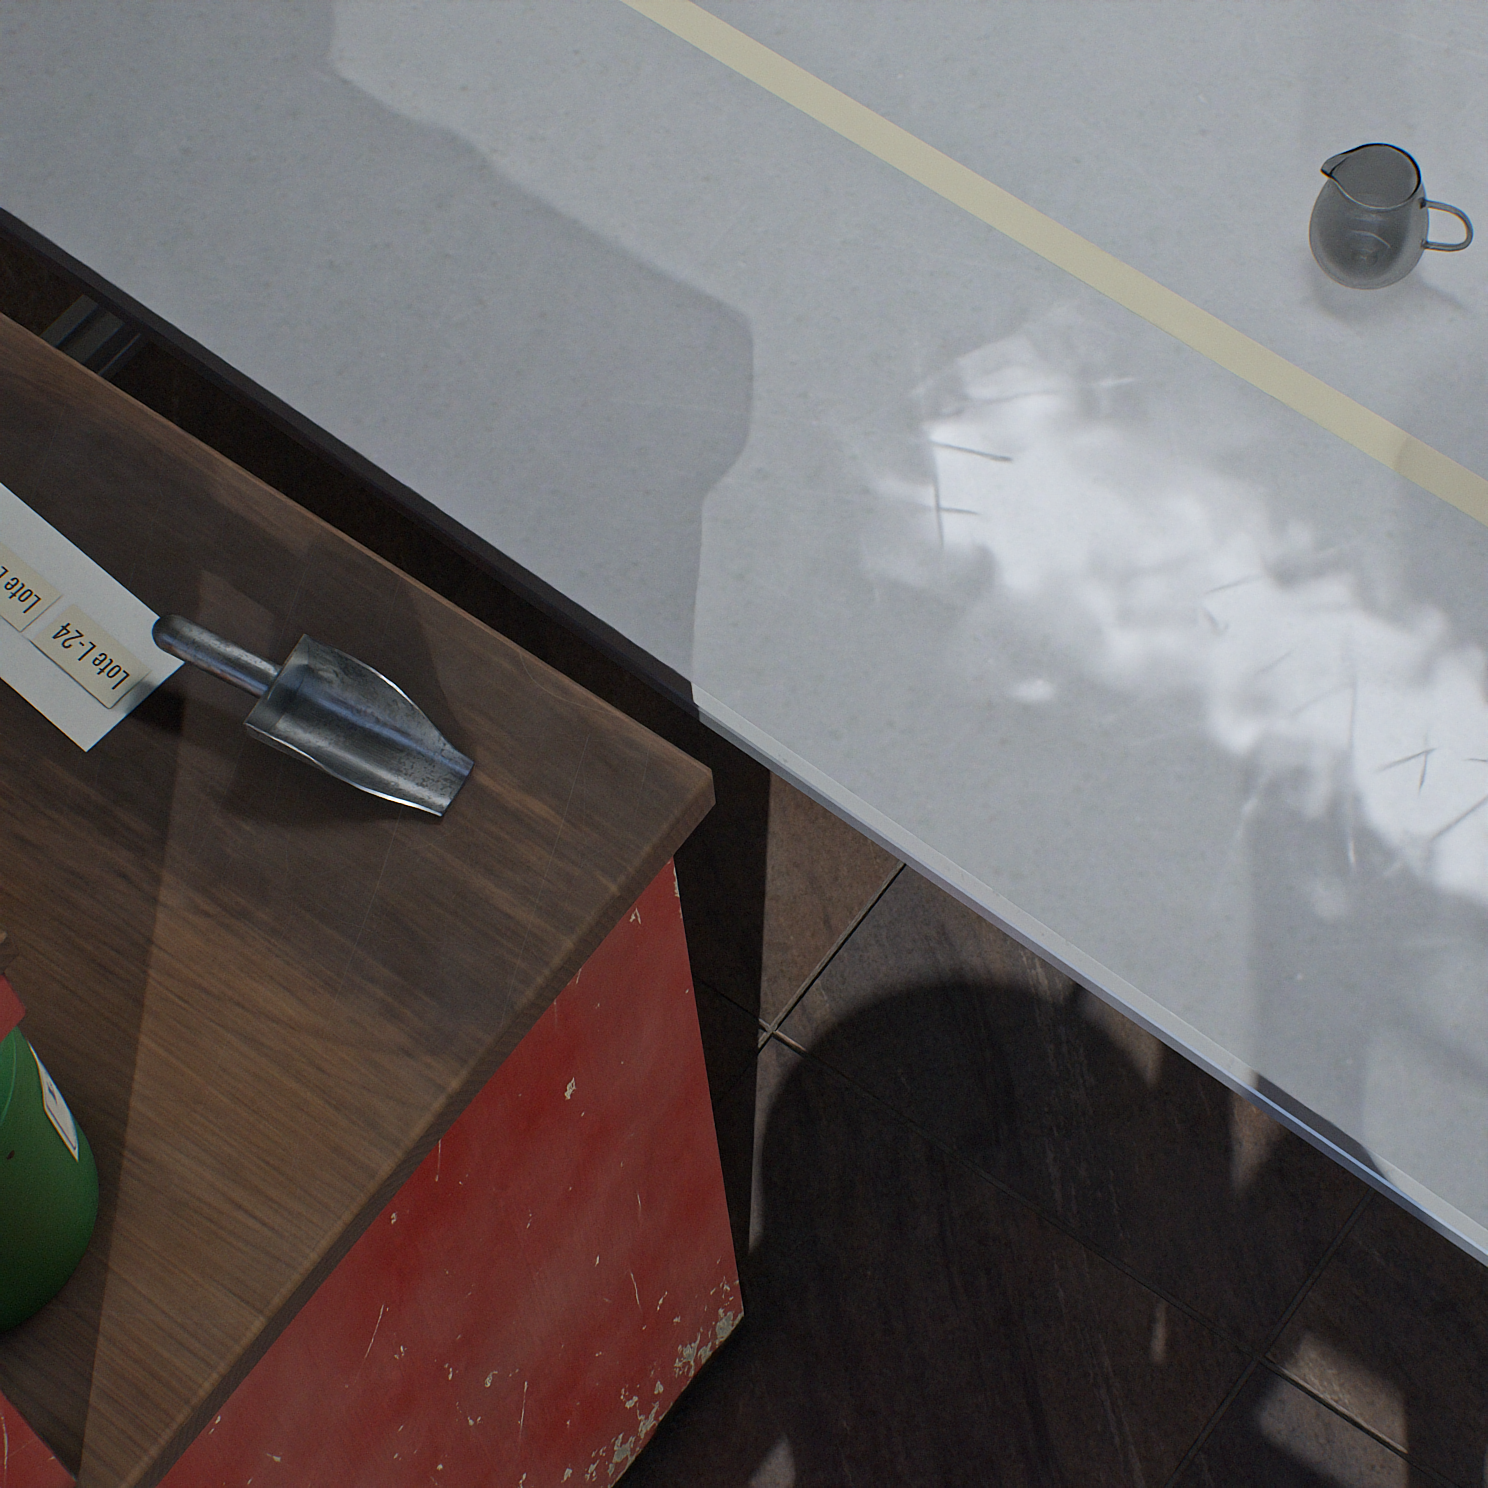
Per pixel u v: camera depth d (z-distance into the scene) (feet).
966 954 8.689
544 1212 6.382
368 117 6.867
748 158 6.779
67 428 6.013
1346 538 6.313
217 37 6.980
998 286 6.609
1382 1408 8.096
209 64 6.948
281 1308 5.264
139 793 5.669
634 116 6.840
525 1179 6.176
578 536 6.387
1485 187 6.669
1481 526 6.313
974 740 6.151
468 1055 5.424
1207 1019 5.879
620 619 6.300
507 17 6.971
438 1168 5.739
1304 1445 8.062
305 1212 5.313
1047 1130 8.458
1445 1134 5.763
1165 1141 8.431
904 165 6.753
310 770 5.675
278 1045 5.446
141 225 6.767
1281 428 6.431
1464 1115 5.778
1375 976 5.903
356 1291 5.723
